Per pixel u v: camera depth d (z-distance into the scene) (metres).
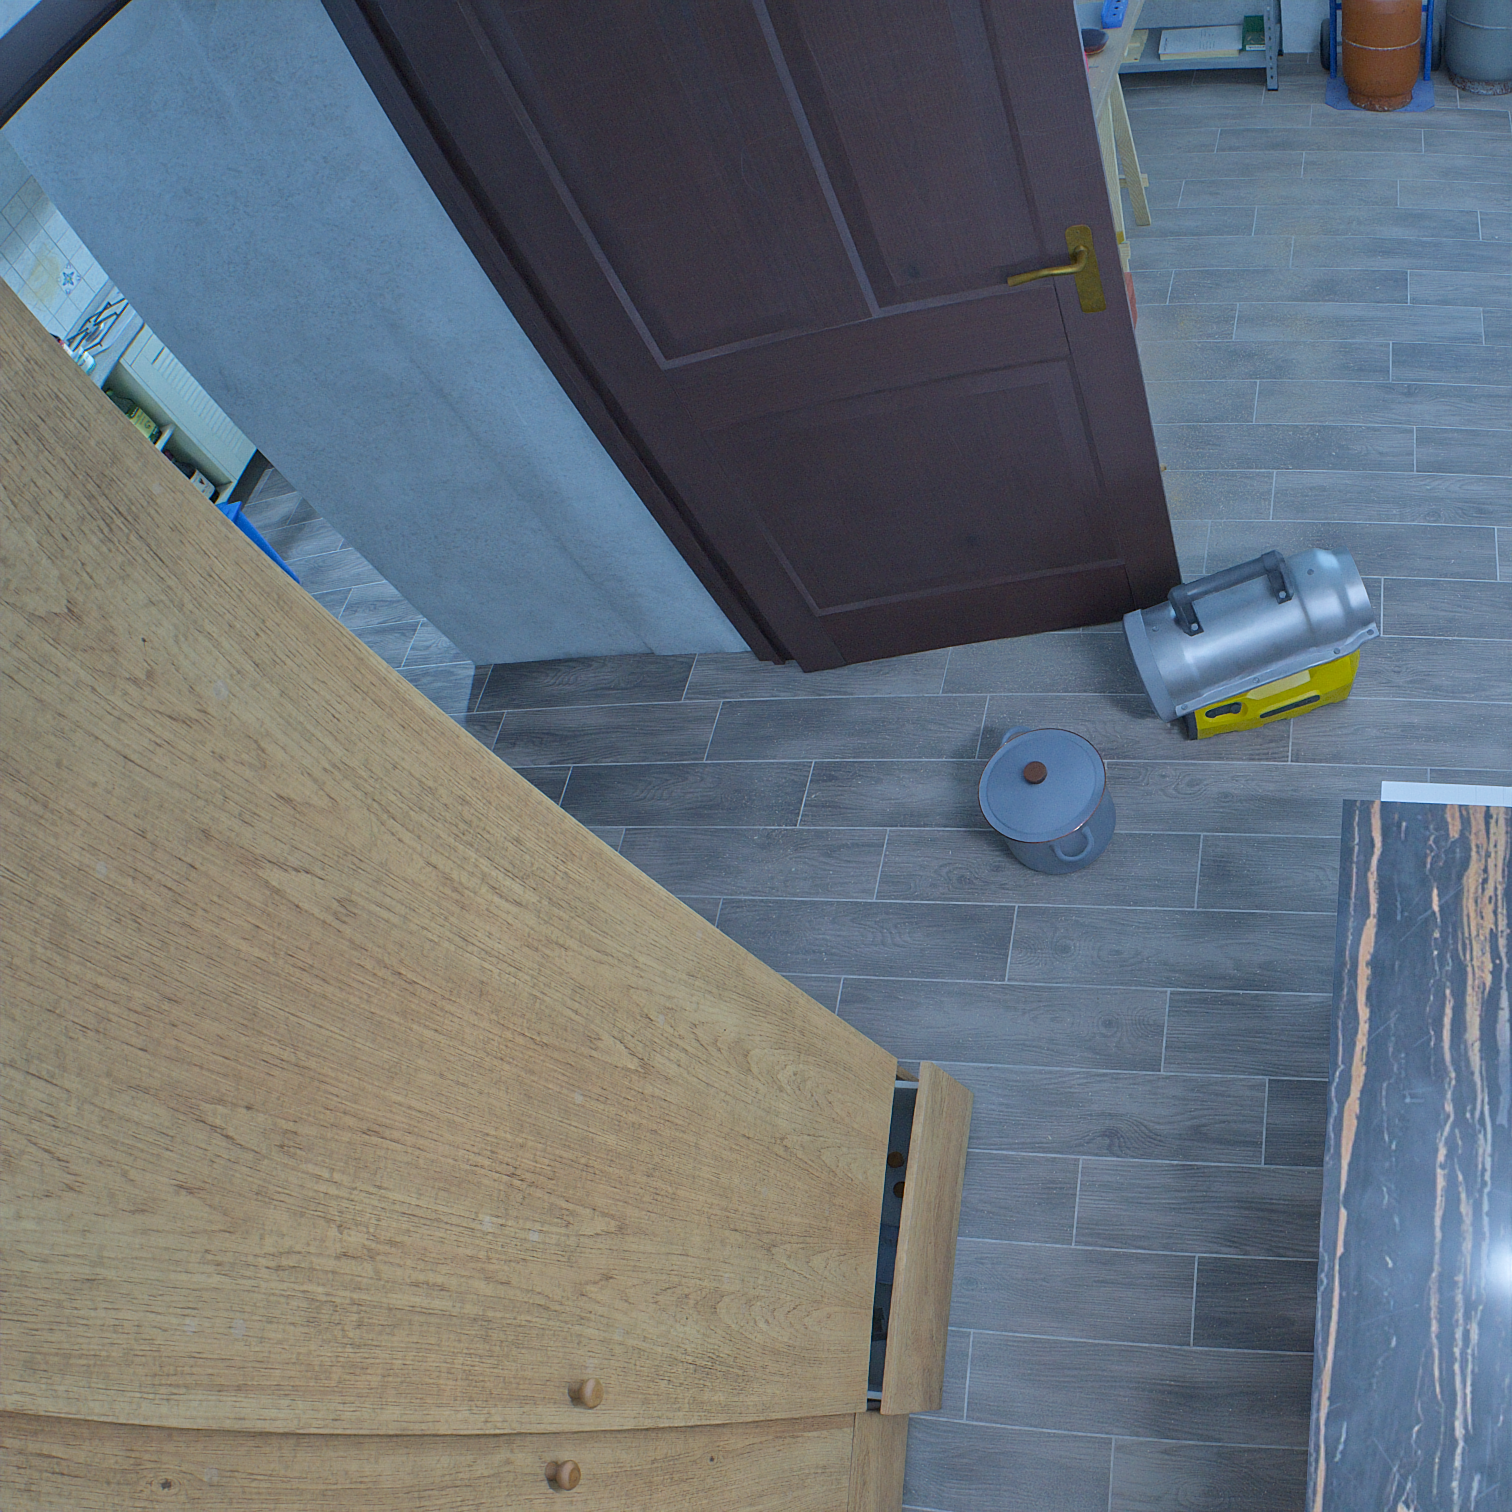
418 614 2.689
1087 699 2.493
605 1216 1.025
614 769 2.462
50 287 2.034
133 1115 0.479
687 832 2.393
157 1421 0.459
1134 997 2.236
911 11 1.184
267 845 0.605
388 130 1.143
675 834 2.392
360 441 1.777
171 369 2.421
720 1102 1.275
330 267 1.359
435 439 1.816
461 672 2.599
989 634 2.526
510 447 1.854
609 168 1.274
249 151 1.089
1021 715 2.481
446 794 0.802
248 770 0.583
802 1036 1.505
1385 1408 1.196
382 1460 0.685
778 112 1.276
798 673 2.544
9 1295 0.361
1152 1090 2.166
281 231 1.258
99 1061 0.454
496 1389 0.825
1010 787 2.174
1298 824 2.369
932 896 2.323
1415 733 2.446
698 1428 1.190
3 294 0.301
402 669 2.617
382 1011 0.727
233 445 2.802
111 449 0.421
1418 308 2.972
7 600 0.363
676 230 1.410
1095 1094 2.165
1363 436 2.778
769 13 1.134
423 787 0.772
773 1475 1.365
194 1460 0.495
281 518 2.916
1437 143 3.316
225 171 1.104
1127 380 1.898
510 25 1.009
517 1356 0.861
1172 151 3.320
